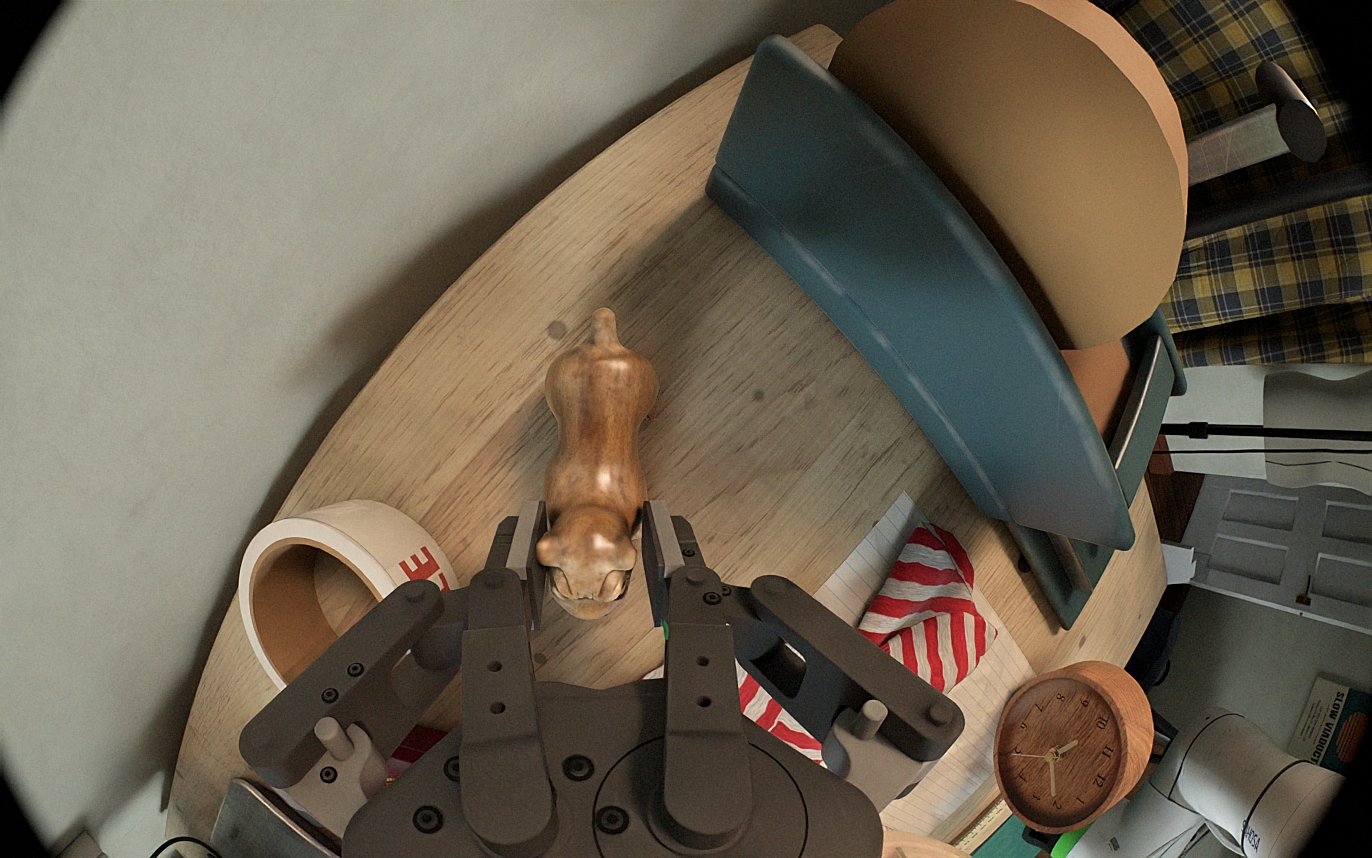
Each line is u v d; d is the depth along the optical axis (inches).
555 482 5.44
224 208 2.59
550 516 5.36
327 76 2.52
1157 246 2.32
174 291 2.56
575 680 7.26
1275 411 14.72
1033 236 3.71
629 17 5.03
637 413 5.60
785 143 4.58
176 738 6.52
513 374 6.99
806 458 7.62
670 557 4.39
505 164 6.43
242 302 3.71
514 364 6.99
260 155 2.56
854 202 4.59
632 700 2.73
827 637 3.34
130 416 2.65
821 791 2.06
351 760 1.98
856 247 5.25
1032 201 3.38
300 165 3.14
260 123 2.28
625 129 8.38
